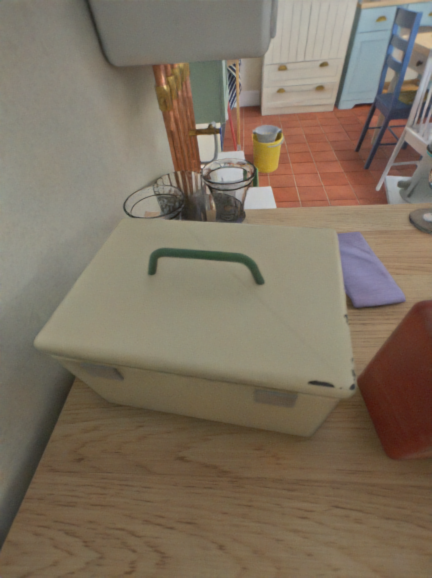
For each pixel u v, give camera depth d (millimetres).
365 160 2553
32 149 301
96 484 258
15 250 276
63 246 348
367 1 2888
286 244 260
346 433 273
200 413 270
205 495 247
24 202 289
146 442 278
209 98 1160
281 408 216
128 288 235
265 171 2507
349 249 438
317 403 194
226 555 222
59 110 346
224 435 278
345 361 180
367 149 2697
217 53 441
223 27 417
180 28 420
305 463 258
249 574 215
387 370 233
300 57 3059
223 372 183
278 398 191
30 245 295
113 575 219
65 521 243
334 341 190
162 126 775
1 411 260
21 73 291
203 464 263
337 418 282
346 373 175
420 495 240
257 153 2421
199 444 274
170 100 536
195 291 228
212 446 272
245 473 256
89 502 250
